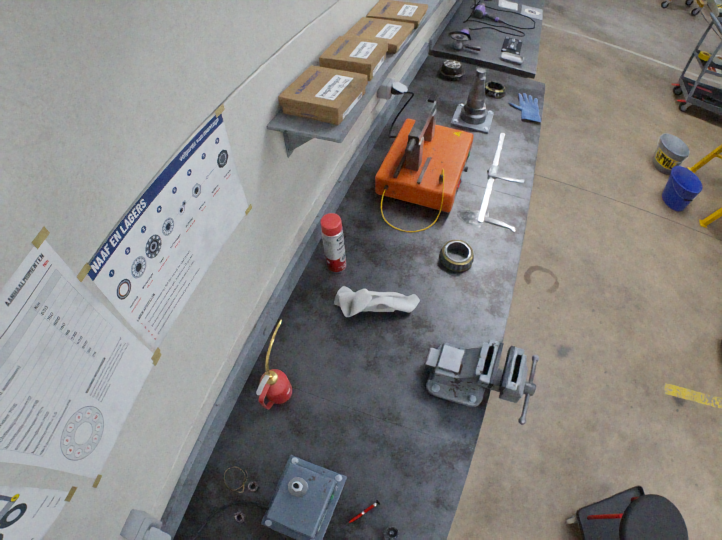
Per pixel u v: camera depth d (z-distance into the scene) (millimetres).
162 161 683
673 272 2563
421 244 1539
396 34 1199
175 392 915
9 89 368
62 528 592
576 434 1998
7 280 427
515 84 2167
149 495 861
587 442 1969
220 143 835
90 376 622
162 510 929
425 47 2210
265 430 1167
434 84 2135
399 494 1072
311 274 1467
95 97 486
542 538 1708
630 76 4080
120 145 571
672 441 1928
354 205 1643
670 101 3849
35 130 411
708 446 1891
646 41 4769
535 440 1993
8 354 446
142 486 828
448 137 1718
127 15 479
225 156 869
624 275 2548
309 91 976
